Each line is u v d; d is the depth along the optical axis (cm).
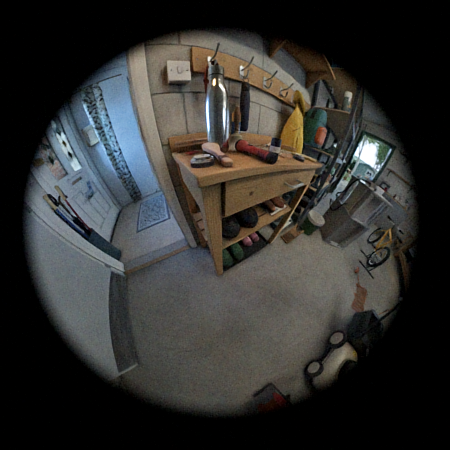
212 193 19.6
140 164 130.2
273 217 56.0
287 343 37.5
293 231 103.4
